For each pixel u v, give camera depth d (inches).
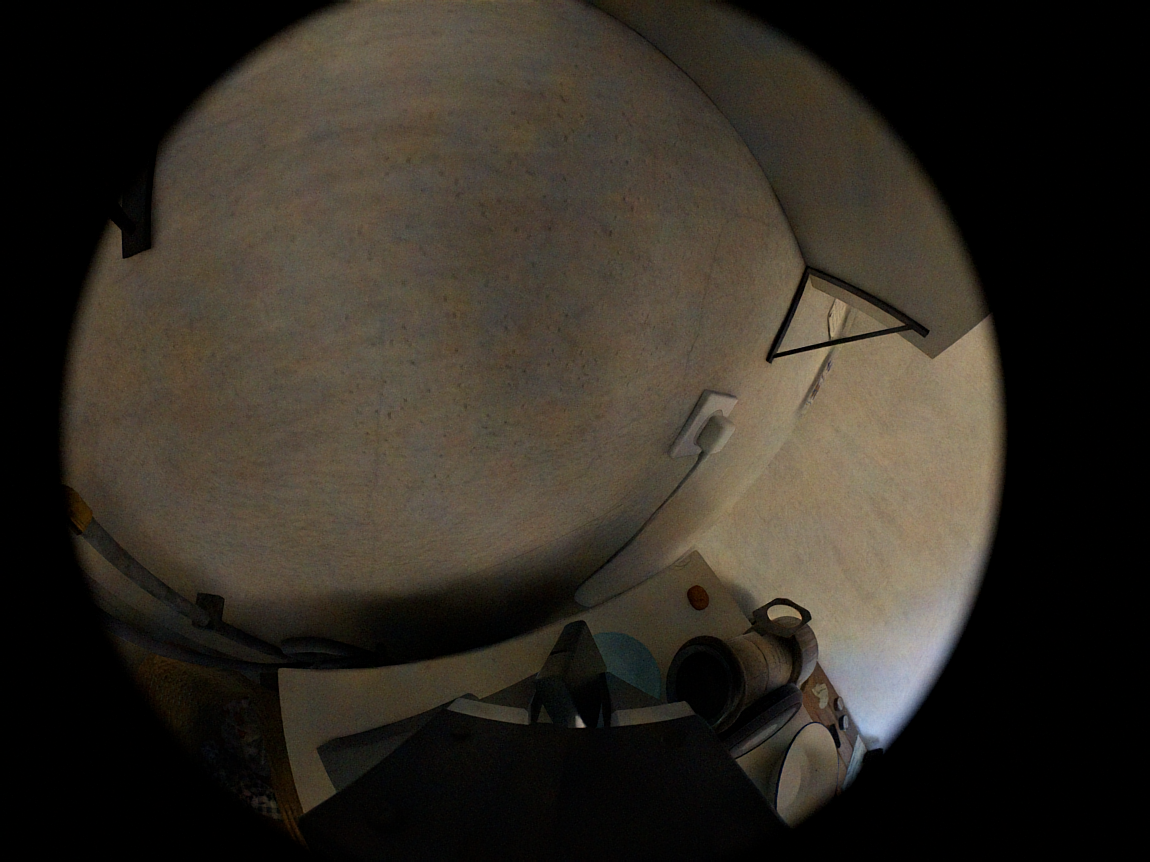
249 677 11.56
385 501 6.00
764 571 30.68
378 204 2.44
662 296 5.31
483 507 7.68
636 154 2.93
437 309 3.86
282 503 4.63
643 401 7.49
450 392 4.94
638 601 11.02
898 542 10.57
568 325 4.99
